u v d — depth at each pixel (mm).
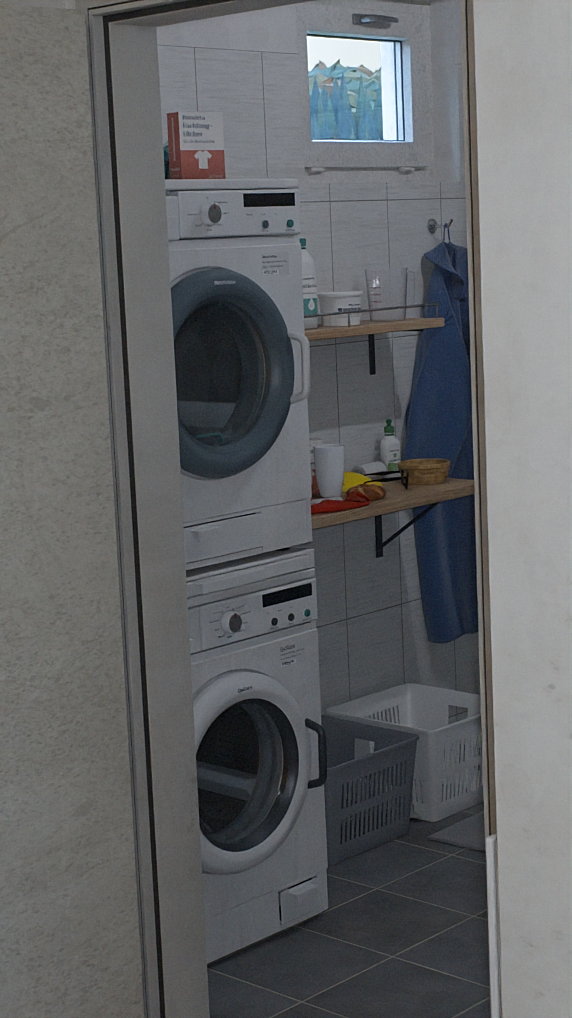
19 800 3185
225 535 3919
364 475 5046
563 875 1672
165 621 3430
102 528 3295
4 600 3130
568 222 1569
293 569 4076
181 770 3489
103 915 3359
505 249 1619
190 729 3499
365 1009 3744
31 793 3205
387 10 5297
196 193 3785
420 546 5385
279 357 3953
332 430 5095
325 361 5053
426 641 5475
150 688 3413
